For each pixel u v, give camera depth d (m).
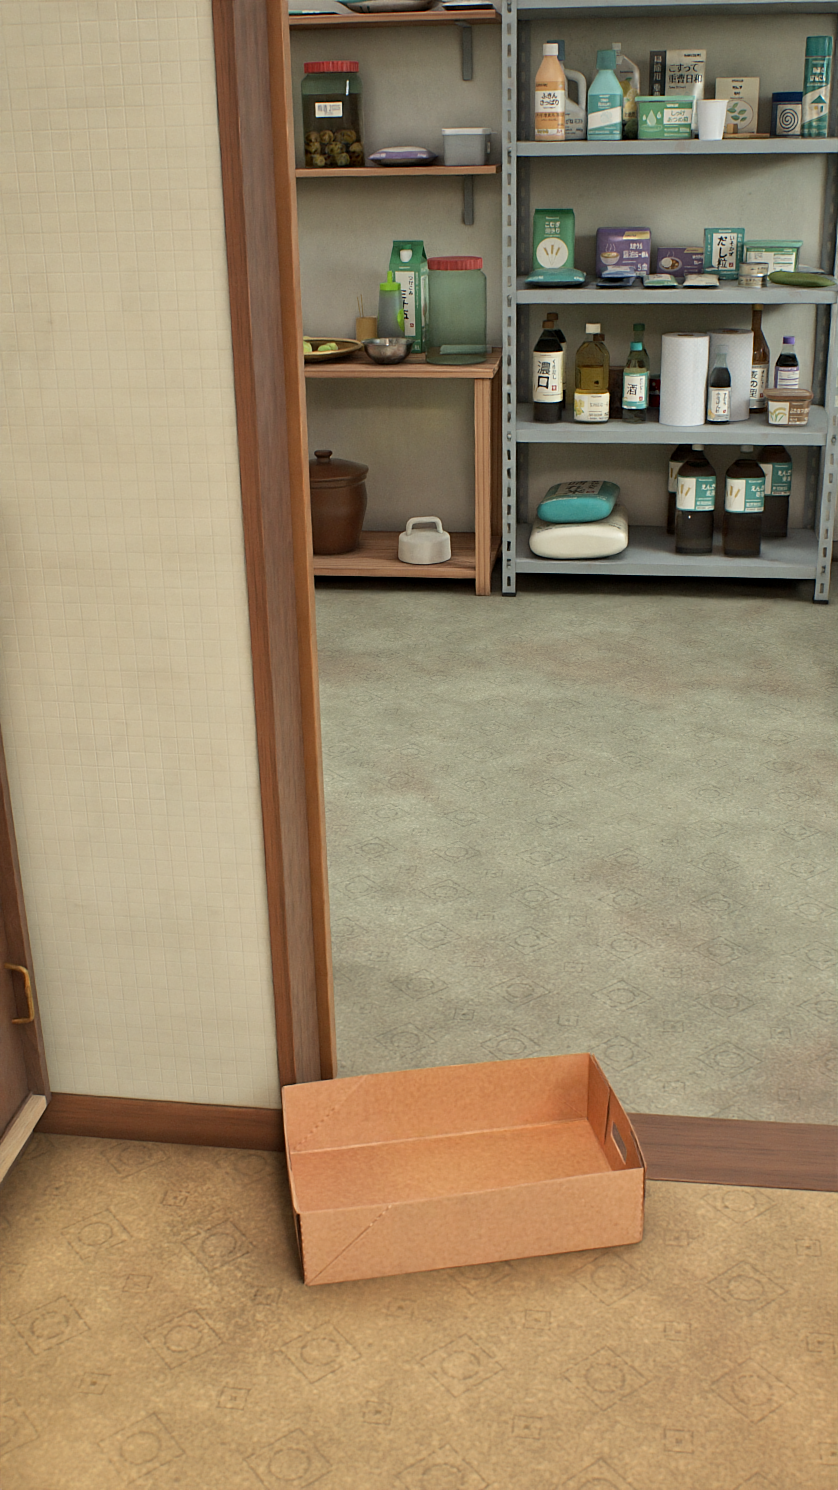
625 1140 1.852
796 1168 1.904
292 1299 1.714
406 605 4.168
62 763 1.800
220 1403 1.573
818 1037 2.181
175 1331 1.670
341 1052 2.172
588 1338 1.649
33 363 1.621
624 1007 2.267
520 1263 1.761
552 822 2.868
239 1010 1.897
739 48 4.012
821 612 4.038
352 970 2.382
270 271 1.634
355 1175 1.911
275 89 1.609
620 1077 2.101
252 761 1.763
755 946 2.424
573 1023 2.230
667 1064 2.127
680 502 4.159
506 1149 1.952
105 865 1.845
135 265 1.566
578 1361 1.618
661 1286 1.720
